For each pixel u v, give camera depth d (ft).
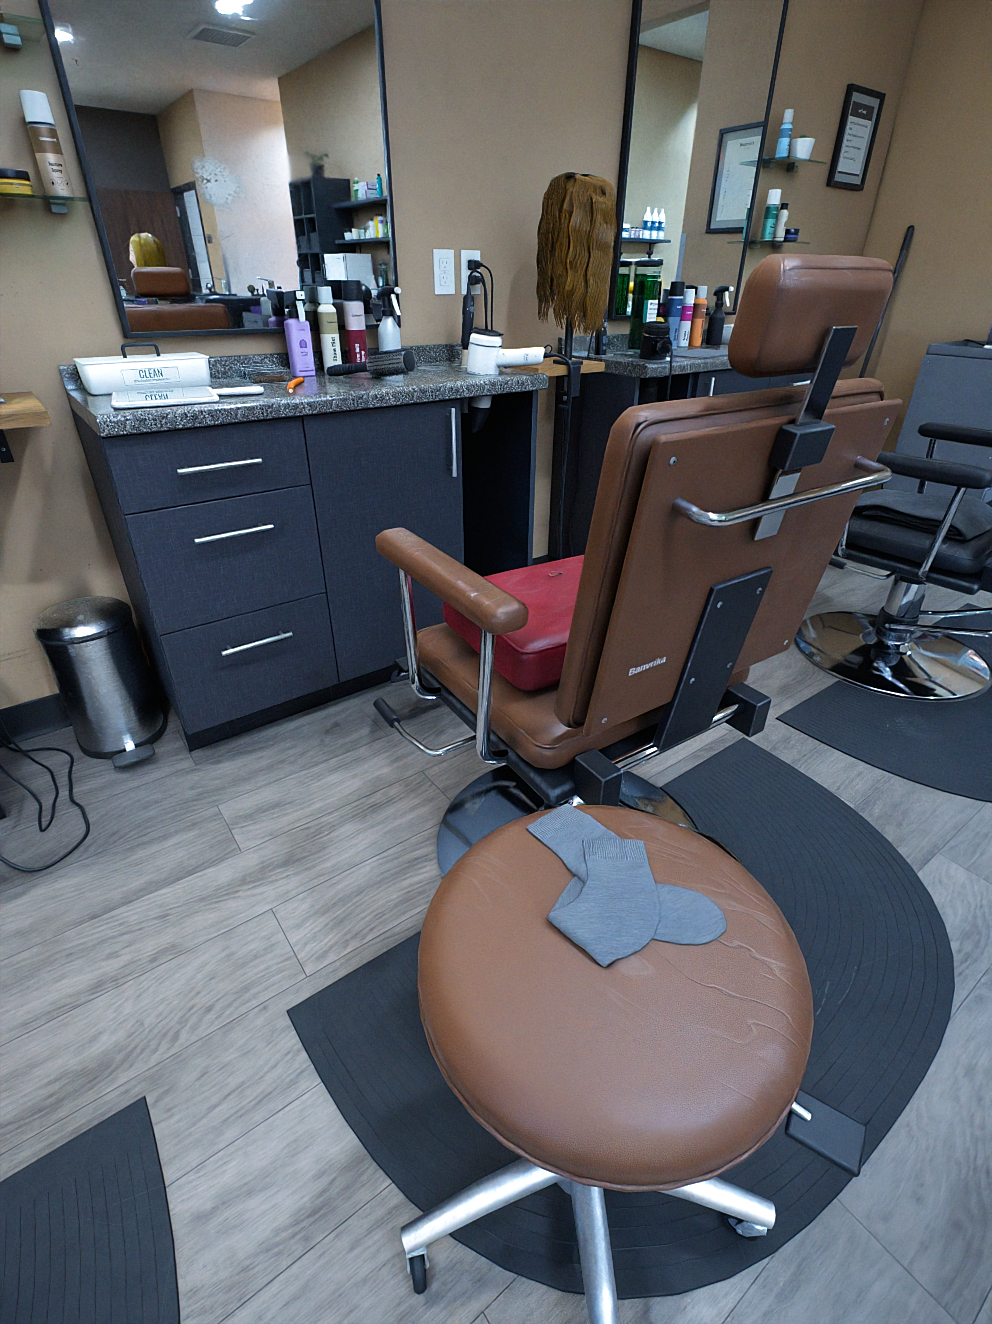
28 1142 3.062
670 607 2.611
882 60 8.671
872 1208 2.869
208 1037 3.490
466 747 5.652
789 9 7.436
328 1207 2.858
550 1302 2.598
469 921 1.998
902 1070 3.352
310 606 5.416
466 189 6.080
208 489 4.561
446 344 6.529
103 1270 2.657
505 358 5.649
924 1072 3.344
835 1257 2.724
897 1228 2.809
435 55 5.470
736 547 2.634
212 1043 3.463
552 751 3.100
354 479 5.188
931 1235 2.789
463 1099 1.727
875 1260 2.717
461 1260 2.707
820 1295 2.622
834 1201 2.890
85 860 4.534
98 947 3.950
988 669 6.770
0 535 5.027
